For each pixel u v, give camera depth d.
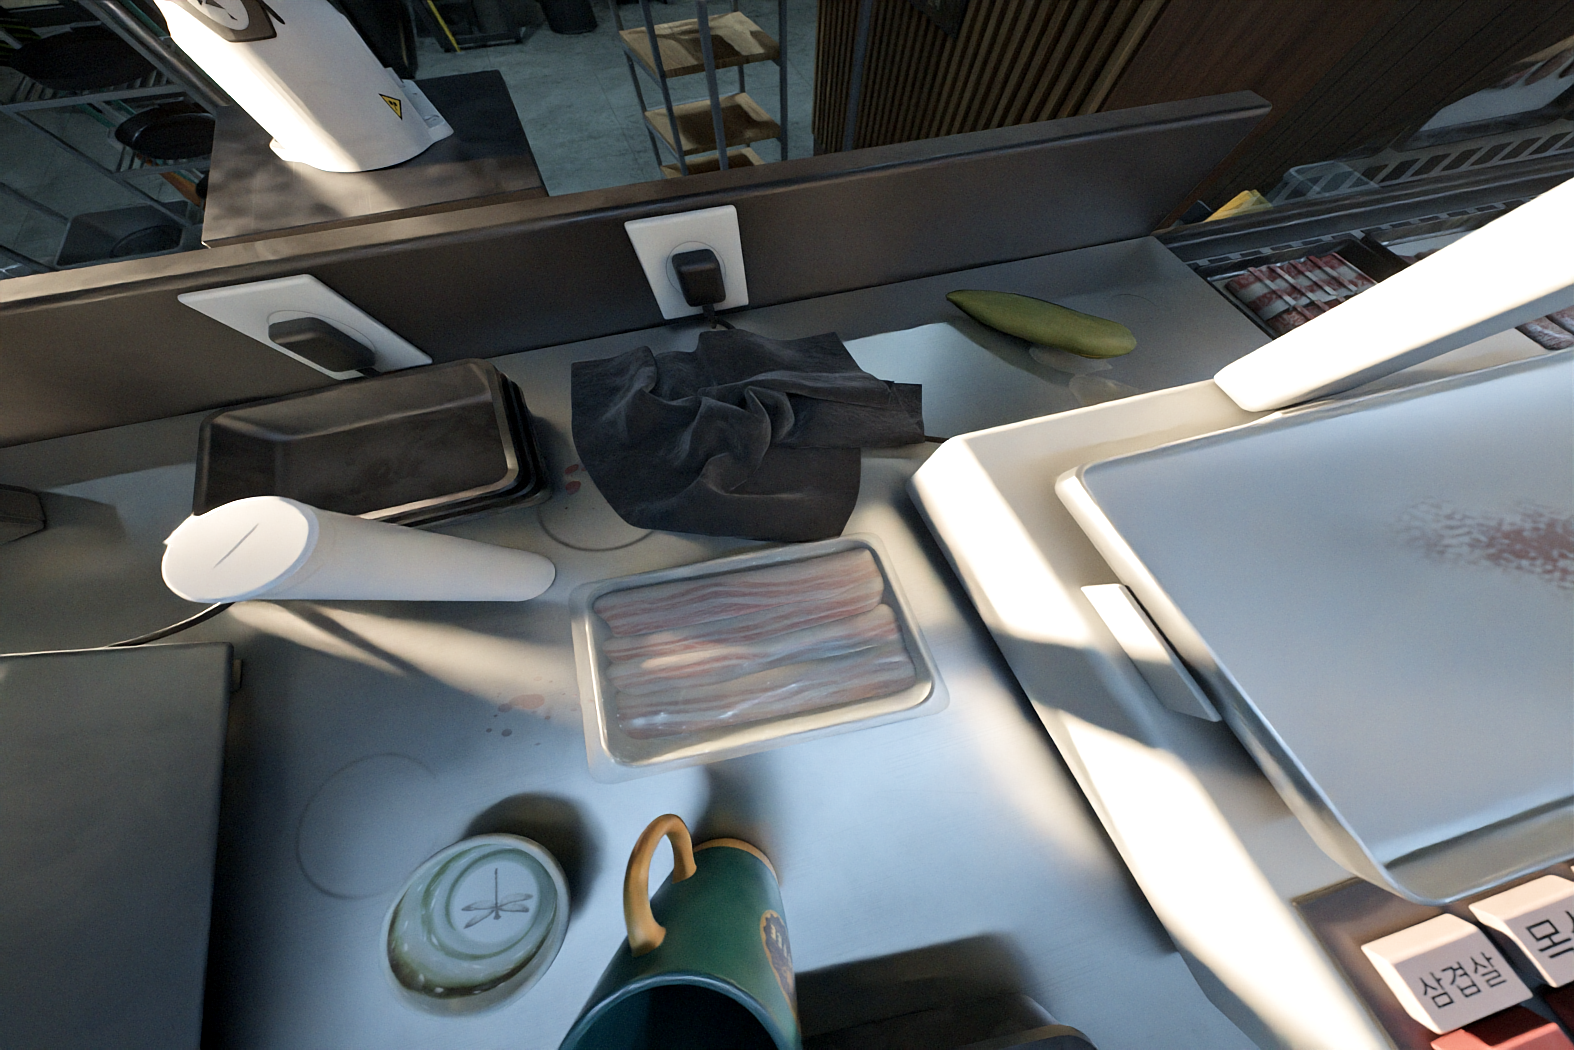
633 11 2.361
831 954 0.188
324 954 0.188
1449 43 1.020
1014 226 0.326
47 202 1.715
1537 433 0.161
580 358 0.321
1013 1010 0.170
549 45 2.212
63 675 0.171
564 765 0.217
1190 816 0.136
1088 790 0.191
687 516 0.246
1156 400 0.192
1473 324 0.126
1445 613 0.135
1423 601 0.137
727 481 0.268
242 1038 0.178
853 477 0.278
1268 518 0.148
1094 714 0.163
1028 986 0.184
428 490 0.249
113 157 1.835
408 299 0.261
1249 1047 0.176
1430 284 0.128
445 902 0.188
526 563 0.229
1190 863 0.145
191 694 0.203
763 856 0.196
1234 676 0.120
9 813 0.149
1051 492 0.174
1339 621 0.134
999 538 0.177
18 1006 0.137
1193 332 0.330
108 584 0.254
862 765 0.216
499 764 0.217
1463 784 0.117
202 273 0.220
